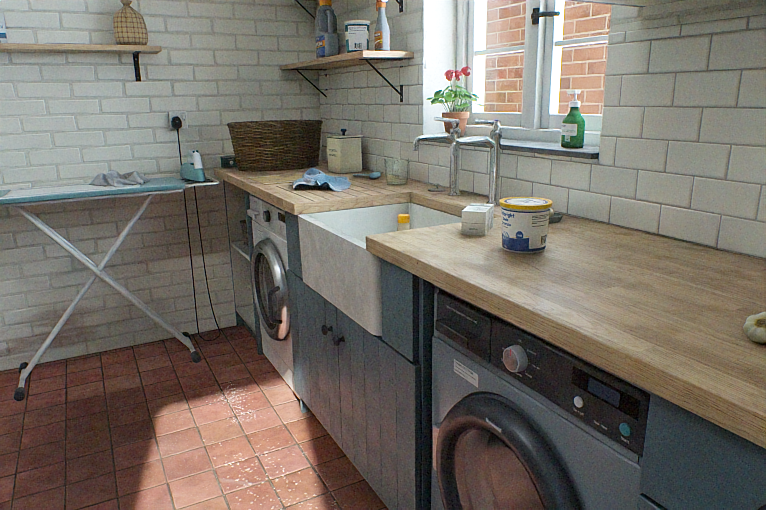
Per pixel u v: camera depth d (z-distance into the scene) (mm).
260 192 2271
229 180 2720
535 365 1036
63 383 2640
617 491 908
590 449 948
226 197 3064
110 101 2721
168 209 2962
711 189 1272
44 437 2211
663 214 1389
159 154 2880
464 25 2220
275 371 2724
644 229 1443
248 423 2290
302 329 2122
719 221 1268
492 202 1824
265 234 2526
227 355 2905
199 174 2676
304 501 1840
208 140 2977
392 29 2410
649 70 1366
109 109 2727
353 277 1597
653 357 760
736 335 823
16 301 2730
